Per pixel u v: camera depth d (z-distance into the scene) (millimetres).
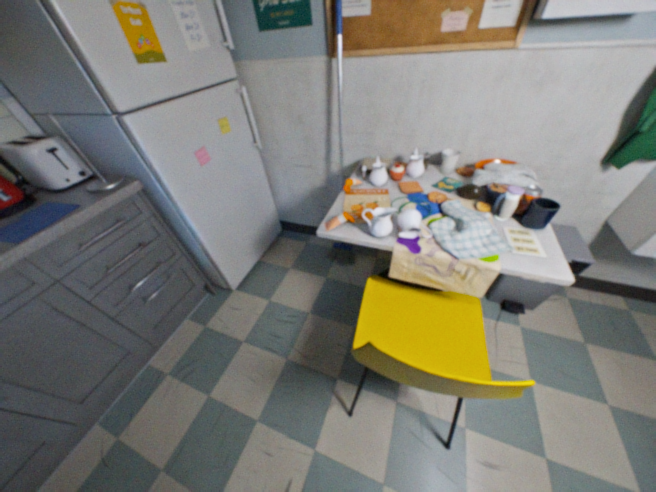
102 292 994
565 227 1189
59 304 869
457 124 1108
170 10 902
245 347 1354
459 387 520
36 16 672
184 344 1396
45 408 884
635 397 1032
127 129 871
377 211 835
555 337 1253
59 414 929
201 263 1489
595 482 858
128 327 1124
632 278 1301
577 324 1293
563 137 998
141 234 1105
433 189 1070
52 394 903
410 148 1260
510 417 1023
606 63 815
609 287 1385
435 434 1004
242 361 1297
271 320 1468
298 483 927
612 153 961
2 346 757
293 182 1716
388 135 1255
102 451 1047
